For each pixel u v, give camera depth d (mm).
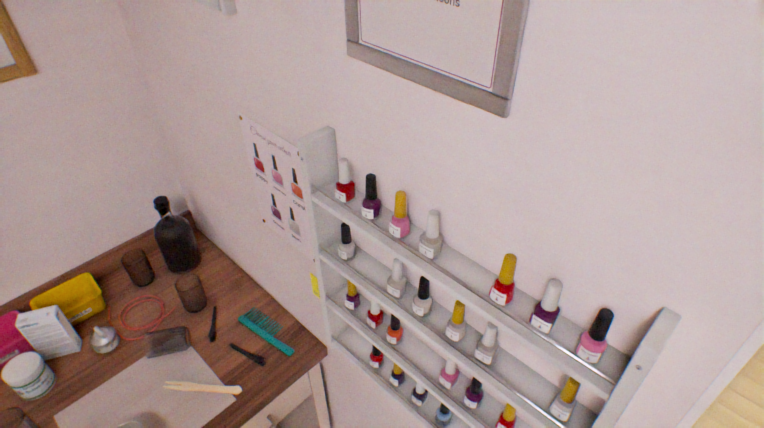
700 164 392
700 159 390
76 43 1133
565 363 536
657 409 552
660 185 424
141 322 1313
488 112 521
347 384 1289
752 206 379
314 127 787
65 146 1217
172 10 955
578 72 428
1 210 1175
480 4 459
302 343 1261
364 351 1012
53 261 1327
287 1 678
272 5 708
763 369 487
